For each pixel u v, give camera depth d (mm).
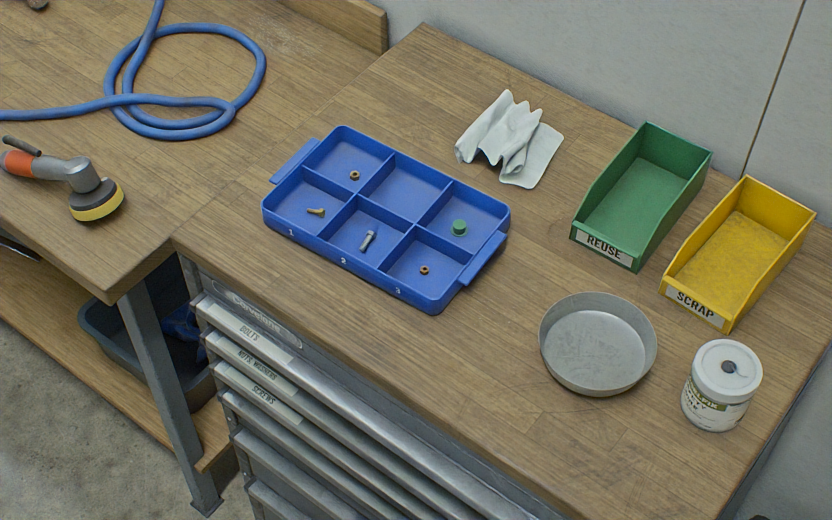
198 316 1604
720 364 1229
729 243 1447
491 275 1416
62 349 2317
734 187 1414
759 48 1375
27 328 2350
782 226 1440
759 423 1283
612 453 1258
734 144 1508
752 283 1406
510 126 1533
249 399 1635
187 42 1881
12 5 1940
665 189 1505
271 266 1424
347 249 1437
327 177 1516
